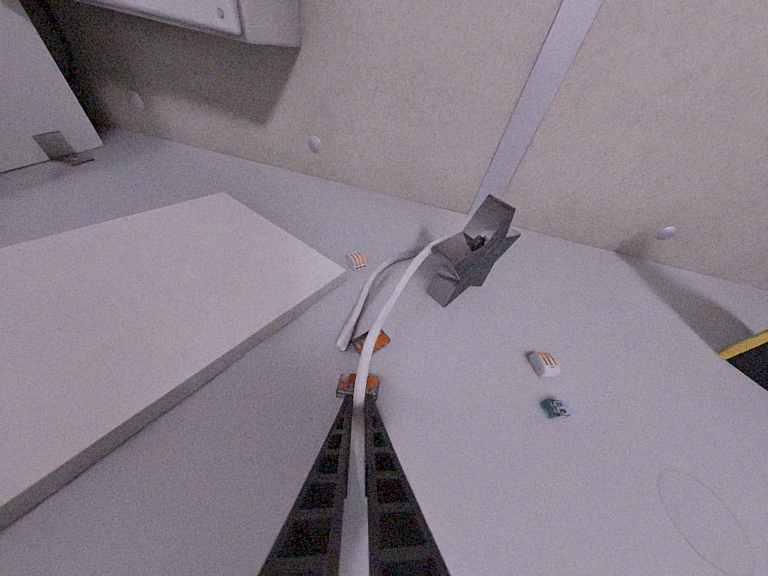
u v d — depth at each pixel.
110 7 0.227
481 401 0.192
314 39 0.305
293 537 0.074
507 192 0.393
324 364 0.190
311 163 0.413
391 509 0.079
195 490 0.129
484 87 0.310
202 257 0.224
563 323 0.273
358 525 0.131
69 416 0.128
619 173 0.350
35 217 0.243
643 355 0.261
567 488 0.161
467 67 0.300
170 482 0.129
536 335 0.253
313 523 0.076
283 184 0.384
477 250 0.207
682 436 0.202
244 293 0.204
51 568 0.104
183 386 0.152
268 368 0.180
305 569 0.062
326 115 0.360
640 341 0.275
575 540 0.142
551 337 0.255
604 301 0.318
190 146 0.420
